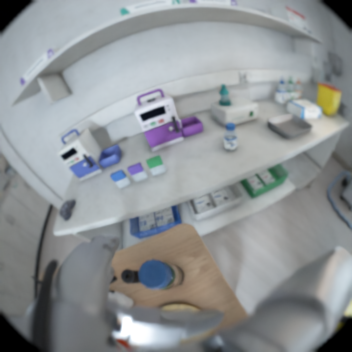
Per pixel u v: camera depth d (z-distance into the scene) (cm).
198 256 29.4
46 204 178.0
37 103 42.7
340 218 64.5
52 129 57.3
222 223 83.6
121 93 59.1
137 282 20.4
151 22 30.6
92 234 62.7
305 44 32.1
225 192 95.1
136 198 41.9
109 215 39.6
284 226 91.4
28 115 43.6
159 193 41.1
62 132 61.4
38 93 39.3
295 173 89.7
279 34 39.1
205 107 75.7
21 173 61.6
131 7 20.2
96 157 57.2
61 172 79.1
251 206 85.4
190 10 24.2
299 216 90.8
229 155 44.9
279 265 71.1
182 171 45.2
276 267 71.1
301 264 62.2
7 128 38.2
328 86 35.6
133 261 31.7
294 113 52.8
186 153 51.4
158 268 17.7
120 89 57.5
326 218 74.7
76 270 5.5
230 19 33.4
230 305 18.7
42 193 81.7
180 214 96.7
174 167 47.6
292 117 50.3
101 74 48.8
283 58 53.3
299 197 102.7
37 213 148.7
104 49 40.0
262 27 37.7
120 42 40.0
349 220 53.6
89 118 58.5
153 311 6.1
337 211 69.3
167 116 48.8
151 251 33.0
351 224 49.5
